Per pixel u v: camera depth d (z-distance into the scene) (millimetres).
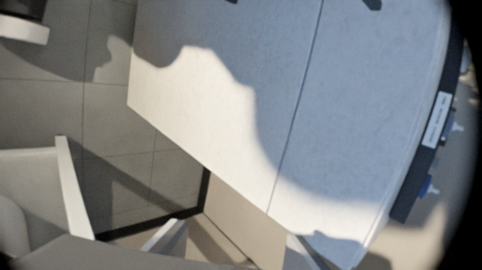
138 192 1047
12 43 587
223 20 389
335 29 243
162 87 579
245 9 348
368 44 218
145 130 972
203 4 434
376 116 215
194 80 464
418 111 188
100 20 731
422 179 259
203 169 1263
